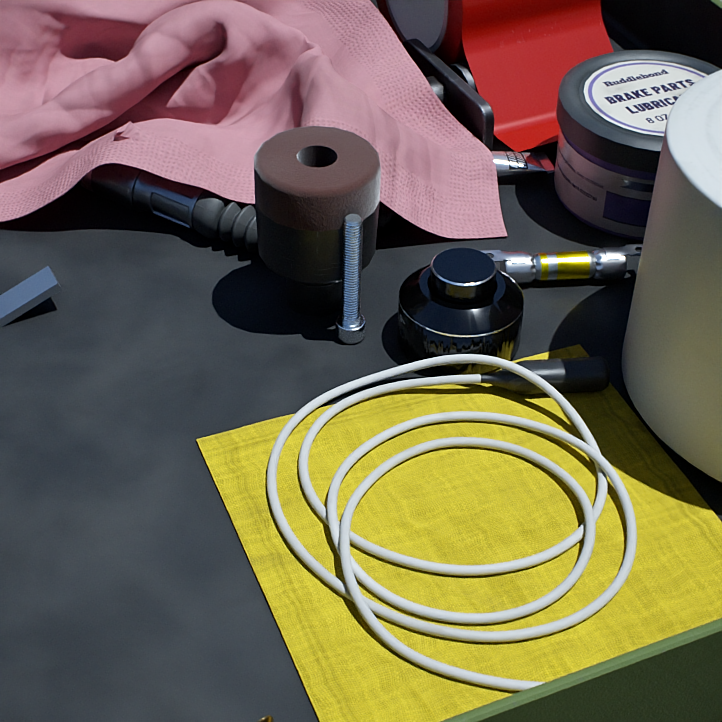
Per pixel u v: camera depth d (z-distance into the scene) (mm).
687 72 657
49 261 620
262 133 663
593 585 489
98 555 494
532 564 492
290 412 552
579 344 587
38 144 659
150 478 523
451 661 463
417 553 497
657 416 536
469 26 695
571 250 638
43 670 457
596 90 642
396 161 630
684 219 493
